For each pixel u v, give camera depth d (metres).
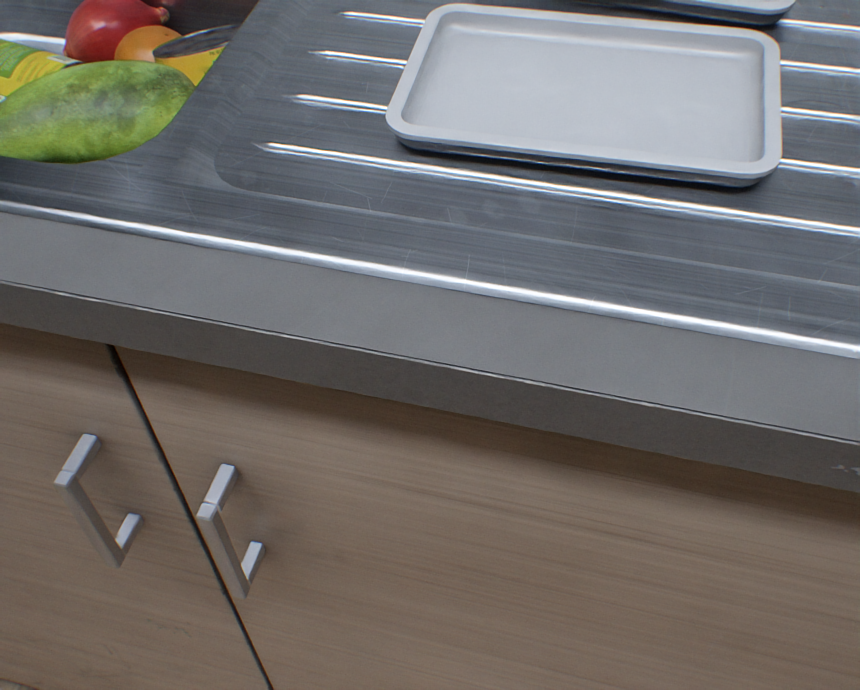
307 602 0.661
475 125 0.480
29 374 0.508
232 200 0.446
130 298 0.409
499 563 0.535
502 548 0.520
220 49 0.632
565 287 0.400
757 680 0.564
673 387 0.369
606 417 0.377
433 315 0.398
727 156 0.458
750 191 0.449
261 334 0.396
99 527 0.566
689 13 0.545
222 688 0.893
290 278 0.415
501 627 0.605
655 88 0.497
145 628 0.810
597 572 0.512
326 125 0.494
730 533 0.446
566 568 0.518
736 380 0.370
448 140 0.456
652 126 0.475
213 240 0.427
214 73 0.518
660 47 0.520
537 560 0.520
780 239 0.427
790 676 0.548
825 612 0.480
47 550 0.721
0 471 0.624
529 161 0.461
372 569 0.588
